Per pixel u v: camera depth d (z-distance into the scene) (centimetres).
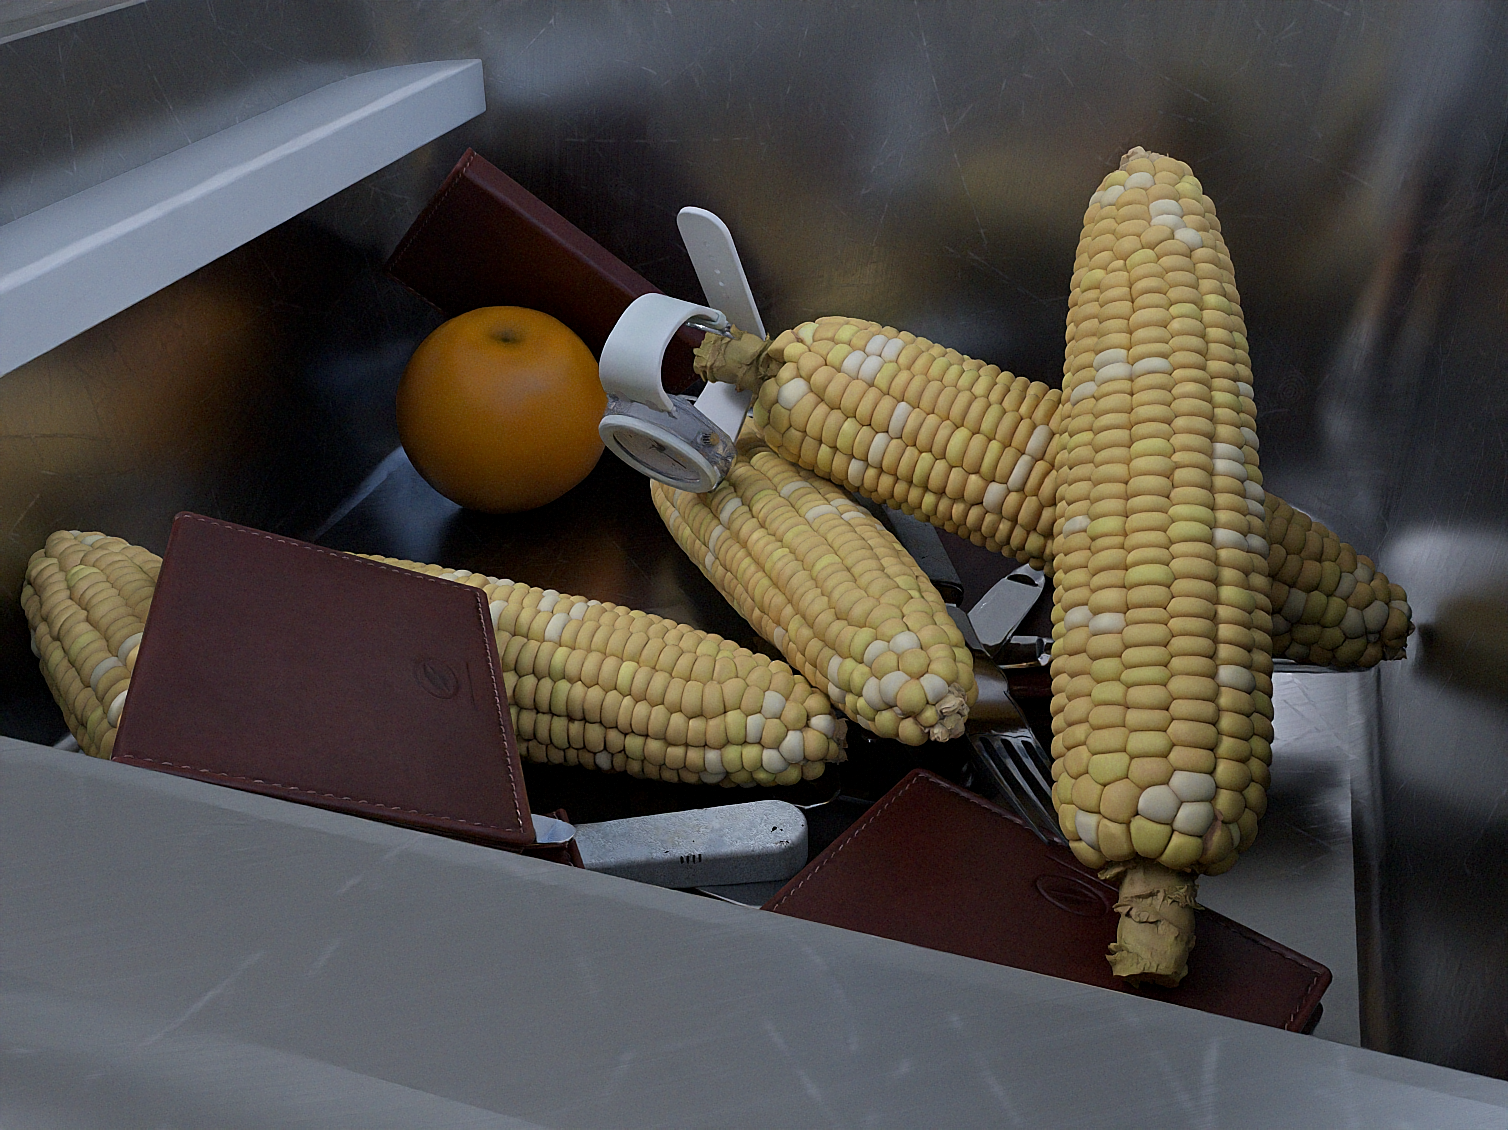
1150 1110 7.8
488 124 49.7
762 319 50.1
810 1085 8.0
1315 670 36.2
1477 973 24.3
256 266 43.5
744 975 8.6
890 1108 7.8
